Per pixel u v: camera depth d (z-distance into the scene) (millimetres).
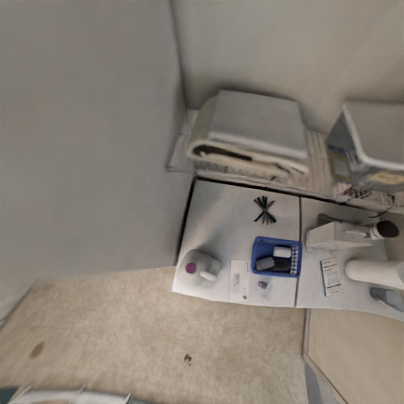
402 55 341
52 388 1569
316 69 376
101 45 171
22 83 117
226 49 376
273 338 1736
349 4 288
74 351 1653
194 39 361
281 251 802
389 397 984
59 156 149
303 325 1780
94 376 1577
